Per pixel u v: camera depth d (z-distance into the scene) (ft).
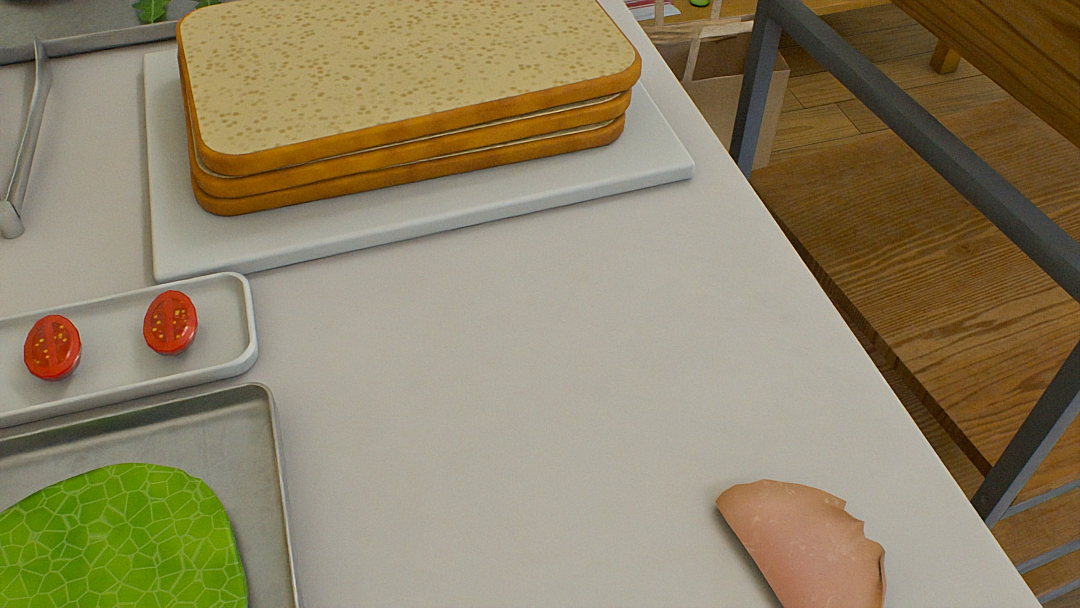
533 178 1.572
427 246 1.517
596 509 1.189
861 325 3.294
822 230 3.563
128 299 1.409
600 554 1.147
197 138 1.450
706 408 1.296
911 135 2.639
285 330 1.395
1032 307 3.290
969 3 2.407
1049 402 2.433
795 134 6.484
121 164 1.662
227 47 1.616
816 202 3.672
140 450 1.244
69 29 1.955
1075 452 2.880
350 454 1.246
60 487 1.184
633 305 1.428
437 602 1.106
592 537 1.162
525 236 1.532
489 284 1.459
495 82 1.542
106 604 1.083
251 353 1.327
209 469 1.224
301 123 1.468
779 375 1.335
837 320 1.406
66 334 1.326
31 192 1.611
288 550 1.098
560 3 1.712
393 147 1.500
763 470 1.228
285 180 1.470
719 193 1.604
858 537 1.119
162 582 1.100
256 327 1.400
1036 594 3.981
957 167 2.503
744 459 1.239
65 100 1.794
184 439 1.256
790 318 1.409
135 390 1.289
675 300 1.434
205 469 1.224
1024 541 3.462
